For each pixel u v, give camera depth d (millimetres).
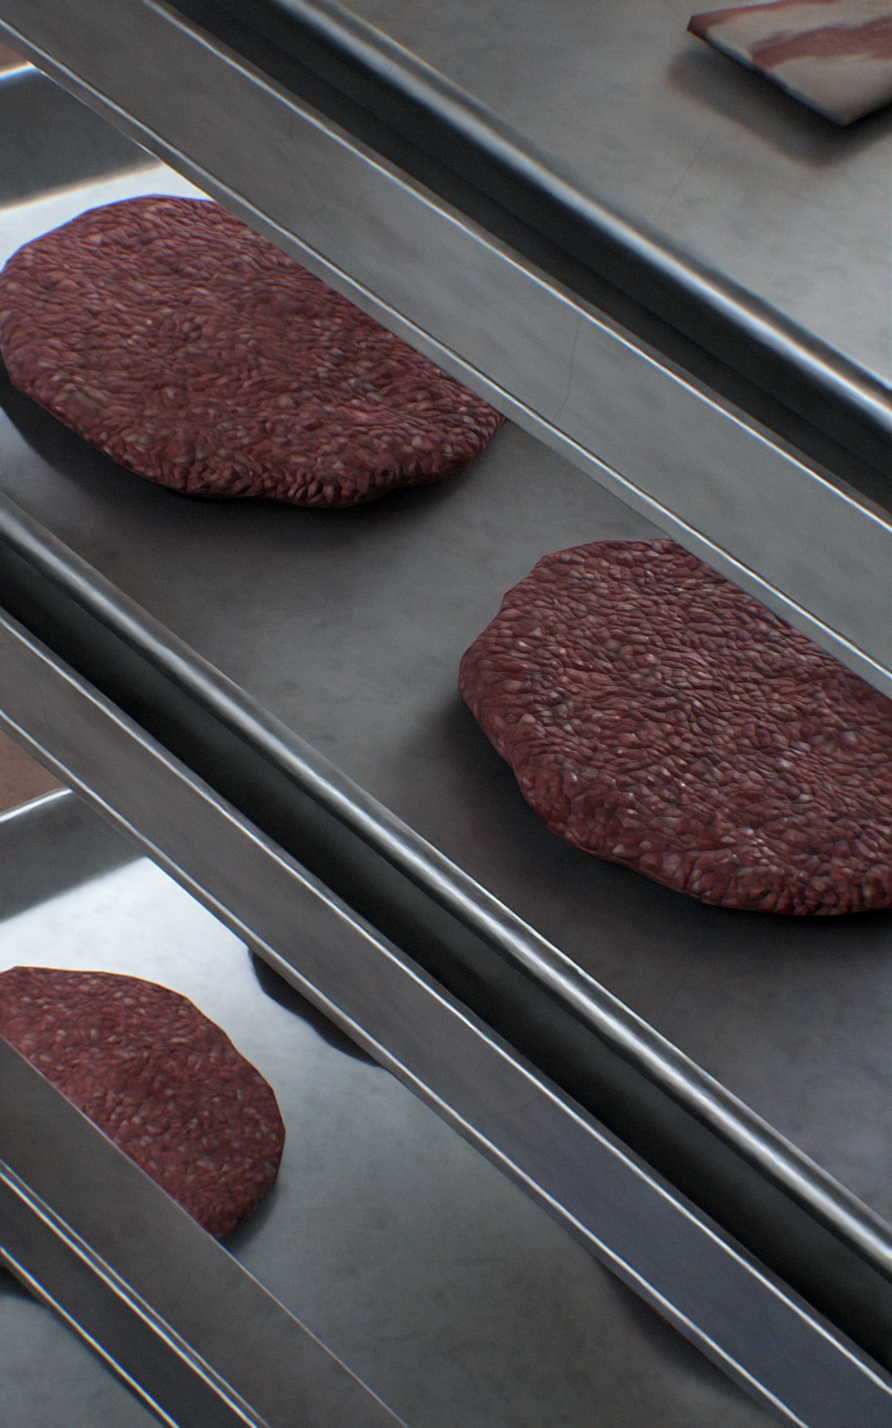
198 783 528
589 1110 517
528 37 517
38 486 611
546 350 430
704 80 518
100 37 472
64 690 544
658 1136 516
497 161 445
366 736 575
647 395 420
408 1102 862
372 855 552
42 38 481
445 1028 503
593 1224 495
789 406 447
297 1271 810
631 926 551
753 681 592
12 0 483
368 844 526
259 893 525
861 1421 467
